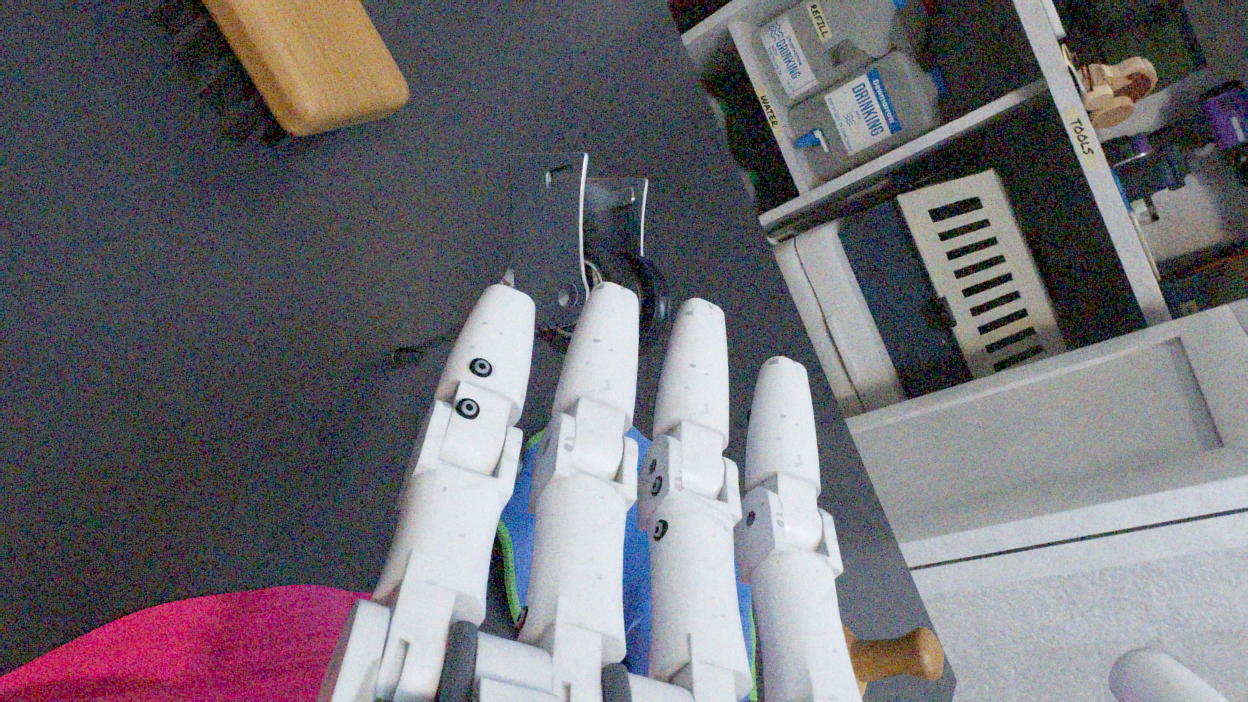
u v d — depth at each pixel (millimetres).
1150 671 114
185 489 197
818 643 120
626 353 142
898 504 910
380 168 285
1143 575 1019
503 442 118
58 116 202
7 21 200
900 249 1407
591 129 412
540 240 209
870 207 1632
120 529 183
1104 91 1173
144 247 208
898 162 1372
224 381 214
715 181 517
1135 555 703
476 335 128
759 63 1433
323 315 245
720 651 109
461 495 108
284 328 233
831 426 537
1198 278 1257
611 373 137
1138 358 968
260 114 233
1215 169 1467
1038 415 953
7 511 167
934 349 1423
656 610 118
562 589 105
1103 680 1046
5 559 164
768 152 1875
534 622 102
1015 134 1612
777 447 147
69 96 206
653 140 465
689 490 131
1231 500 658
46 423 178
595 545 113
